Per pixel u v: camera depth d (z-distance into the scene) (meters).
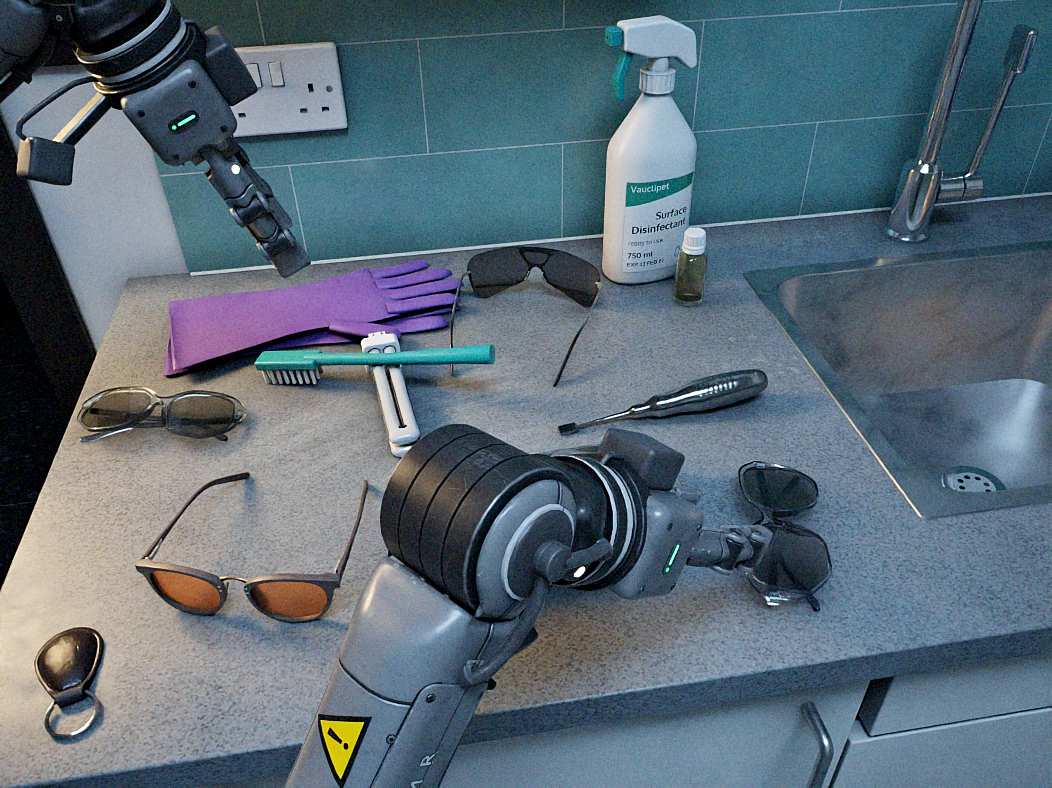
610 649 0.567
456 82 0.892
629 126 0.846
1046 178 1.081
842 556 0.627
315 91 0.867
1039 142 1.048
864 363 1.030
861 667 0.568
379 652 0.337
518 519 0.329
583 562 0.345
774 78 0.945
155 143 0.509
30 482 2.061
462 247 1.009
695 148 0.869
